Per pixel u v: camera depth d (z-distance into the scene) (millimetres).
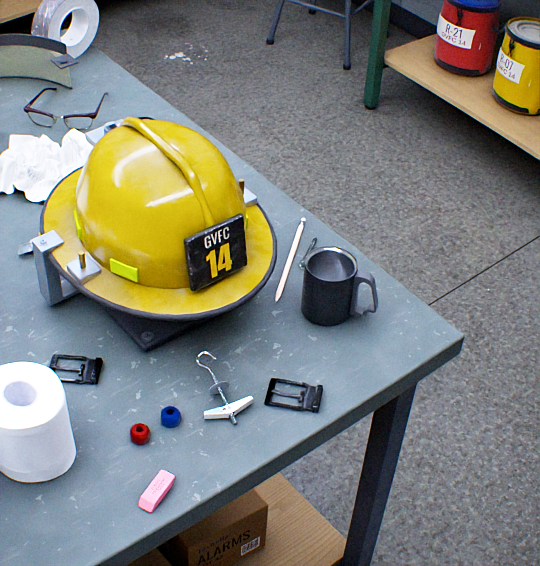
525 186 2943
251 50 3515
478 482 2084
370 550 1650
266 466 1086
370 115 3205
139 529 1005
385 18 2988
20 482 1041
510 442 2173
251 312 1265
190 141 1136
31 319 1237
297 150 3026
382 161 3002
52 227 1215
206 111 3179
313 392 1158
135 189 1085
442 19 2973
